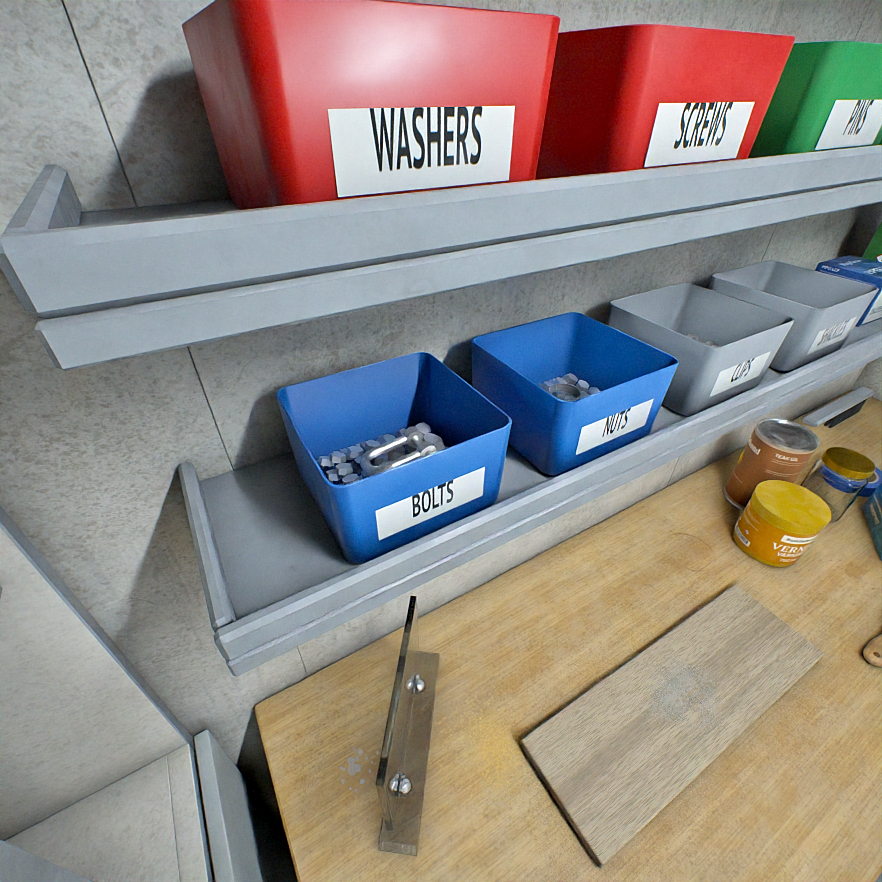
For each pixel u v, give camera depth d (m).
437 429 0.455
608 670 0.677
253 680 0.612
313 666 0.668
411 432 0.393
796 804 0.551
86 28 0.242
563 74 0.268
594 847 0.504
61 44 0.240
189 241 0.155
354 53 0.170
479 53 0.191
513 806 0.549
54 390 0.321
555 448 0.391
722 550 0.853
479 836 0.526
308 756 0.589
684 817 0.541
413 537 0.350
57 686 0.415
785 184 0.312
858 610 0.756
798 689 0.656
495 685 0.659
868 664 0.685
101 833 0.489
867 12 0.535
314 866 0.506
